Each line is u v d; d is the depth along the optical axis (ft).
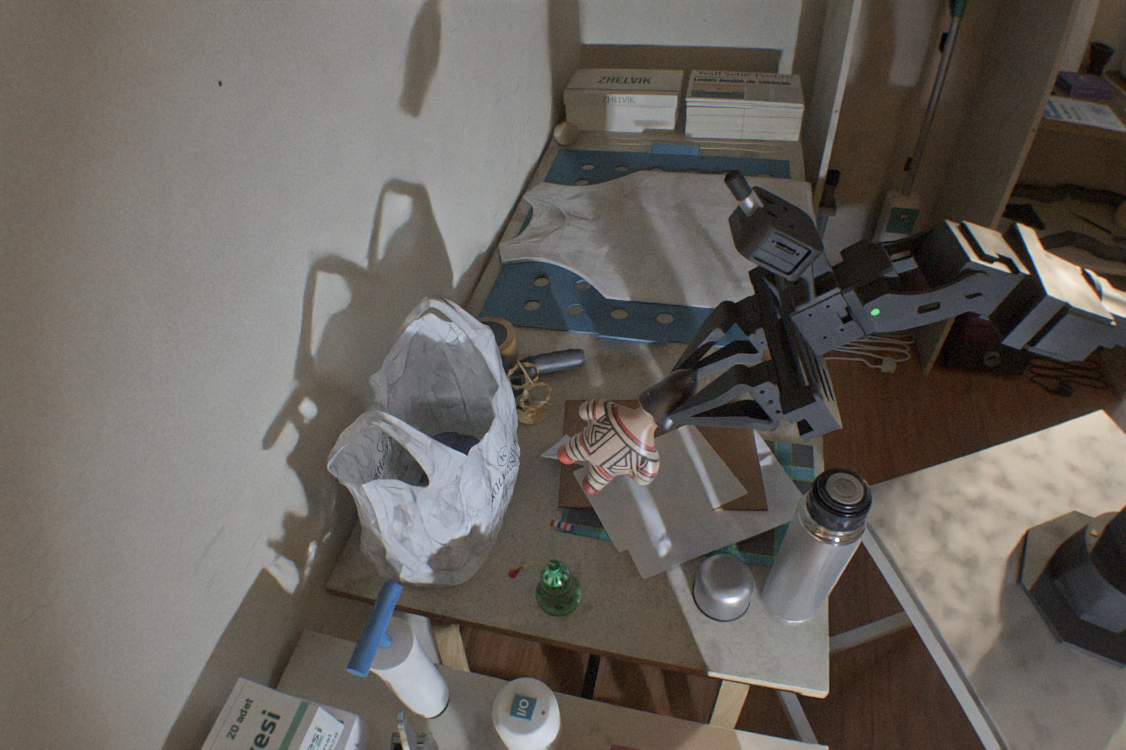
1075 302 1.127
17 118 1.278
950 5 4.878
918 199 6.064
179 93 1.736
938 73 5.195
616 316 3.887
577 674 4.818
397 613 3.741
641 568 2.731
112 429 1.680
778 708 4.496
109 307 1.623
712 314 1.548
